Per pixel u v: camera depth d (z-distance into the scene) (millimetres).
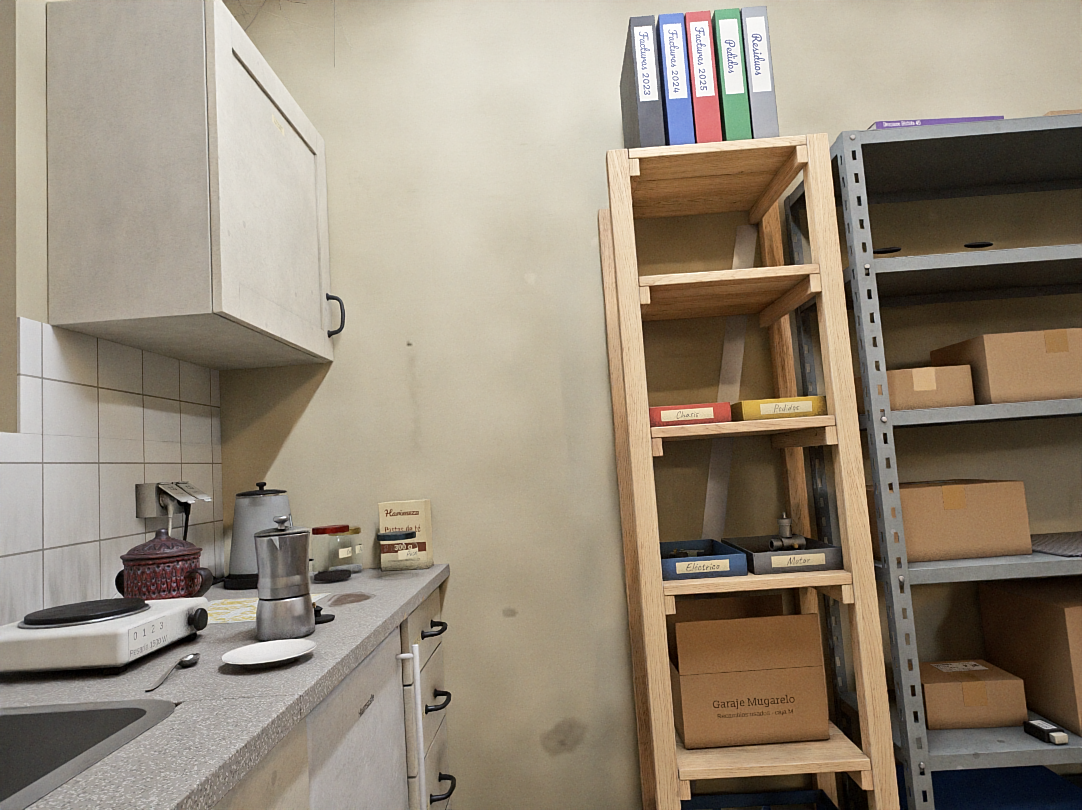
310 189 1819
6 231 1217
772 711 1489
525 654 1810
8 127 1234
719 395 1847
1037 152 1670
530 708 1798
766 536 1766
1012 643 1618
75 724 779
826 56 1920
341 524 1854
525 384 1870
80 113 1308
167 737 681
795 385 1800
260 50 1976
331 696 987
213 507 1818
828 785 1714
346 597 1410
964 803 1508
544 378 1870
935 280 1696
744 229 1883
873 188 1834
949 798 1533
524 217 1909
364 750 1113
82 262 1283
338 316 1903
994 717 1495
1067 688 1446
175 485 1551
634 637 1759
